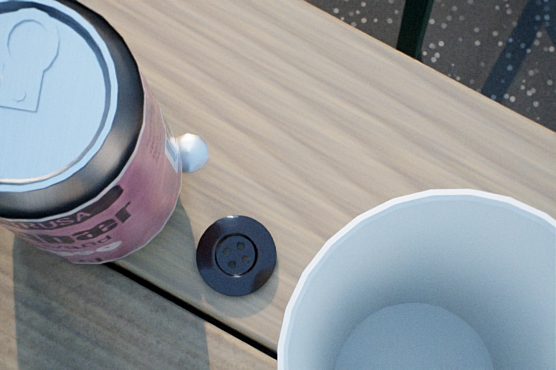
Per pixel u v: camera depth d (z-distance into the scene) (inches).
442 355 16.61
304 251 17.05
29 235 14.28
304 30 17.50
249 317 16.93
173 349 16.89
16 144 12.81
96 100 12.86
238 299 16.97
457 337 16.64
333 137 17.27
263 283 16.86
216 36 17.51
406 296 16.28
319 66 17.42
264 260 16.88
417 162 17.19
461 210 12.11
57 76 12.90
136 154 13.29
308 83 17.39
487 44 48.72
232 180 17.21
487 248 13.21
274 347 16.89
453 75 48.57
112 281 17.04
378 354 16.63
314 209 17.13
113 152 12.98
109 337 16.93
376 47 17.44
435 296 16.14
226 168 17.24
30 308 17.01
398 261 14.06
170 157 15.50
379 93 17.34
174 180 16.04
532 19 48.82
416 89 17.34
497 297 14.69
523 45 48.68
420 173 17.17
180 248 17.09
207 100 17.38
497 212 11.93
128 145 13.12
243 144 17.28
